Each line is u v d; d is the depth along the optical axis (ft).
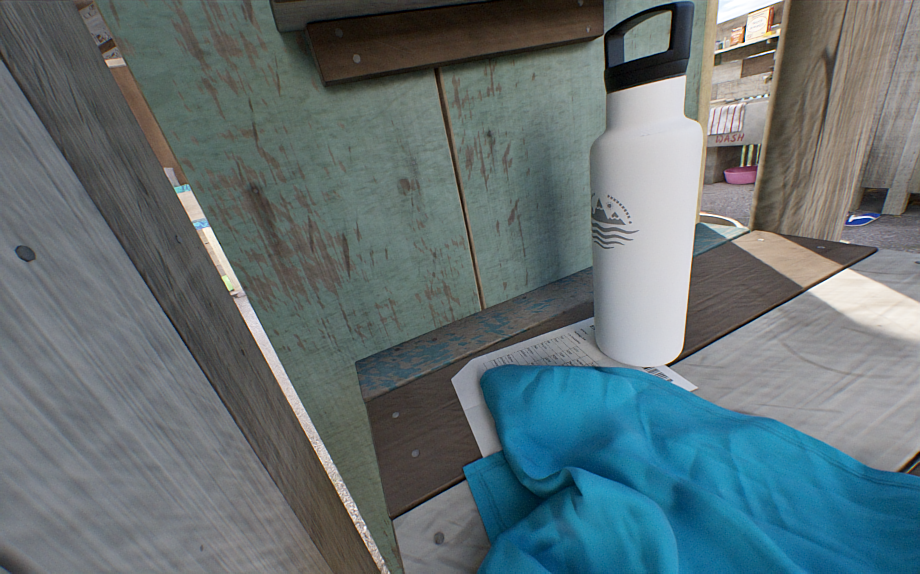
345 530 1.341
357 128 1.048
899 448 0.626
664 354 0.904
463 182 1.236
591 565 0.542
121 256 0.593
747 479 0.623
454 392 1.012
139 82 0.833
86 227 0.534
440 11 0.967
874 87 1.230
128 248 0.622
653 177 0.720
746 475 0.629
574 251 1.542
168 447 0.539
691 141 0.694
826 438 0.670
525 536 0.596
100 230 0.564
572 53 1.242
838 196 1.385
